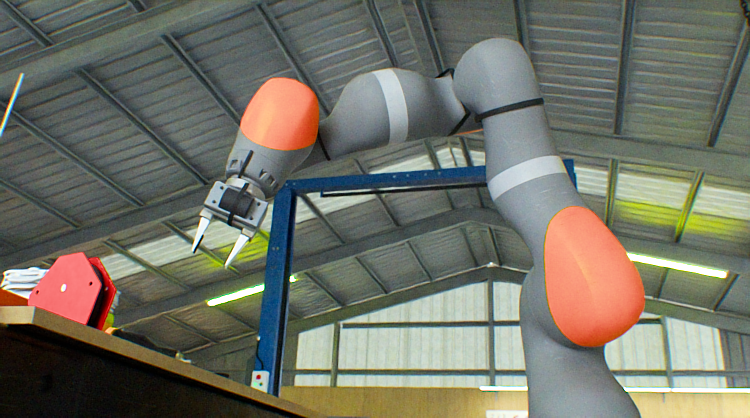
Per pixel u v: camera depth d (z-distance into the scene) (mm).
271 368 7286
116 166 8171
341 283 13000
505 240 12110
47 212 8614
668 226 9538
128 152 7972
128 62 6683
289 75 7327
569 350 1156
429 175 7729
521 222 1179
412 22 6925
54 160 7828
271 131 1163
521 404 12213
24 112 7017
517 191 1192
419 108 1224
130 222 8992
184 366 865
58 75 6649
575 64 6789
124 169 8305
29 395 633
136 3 6024
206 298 11580
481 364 12911
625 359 12268
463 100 1280
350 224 10852
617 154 7473
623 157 7461
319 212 10232
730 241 9408
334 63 7300
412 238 10928
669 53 6171
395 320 13688
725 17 5556
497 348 12950
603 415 1032
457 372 12968
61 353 676
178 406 878
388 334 13644
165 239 10072
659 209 9139
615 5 5836
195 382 910
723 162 7219
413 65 7595
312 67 7286
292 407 1196
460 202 10913
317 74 7405
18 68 6320
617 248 1103
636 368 12187
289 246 8093
